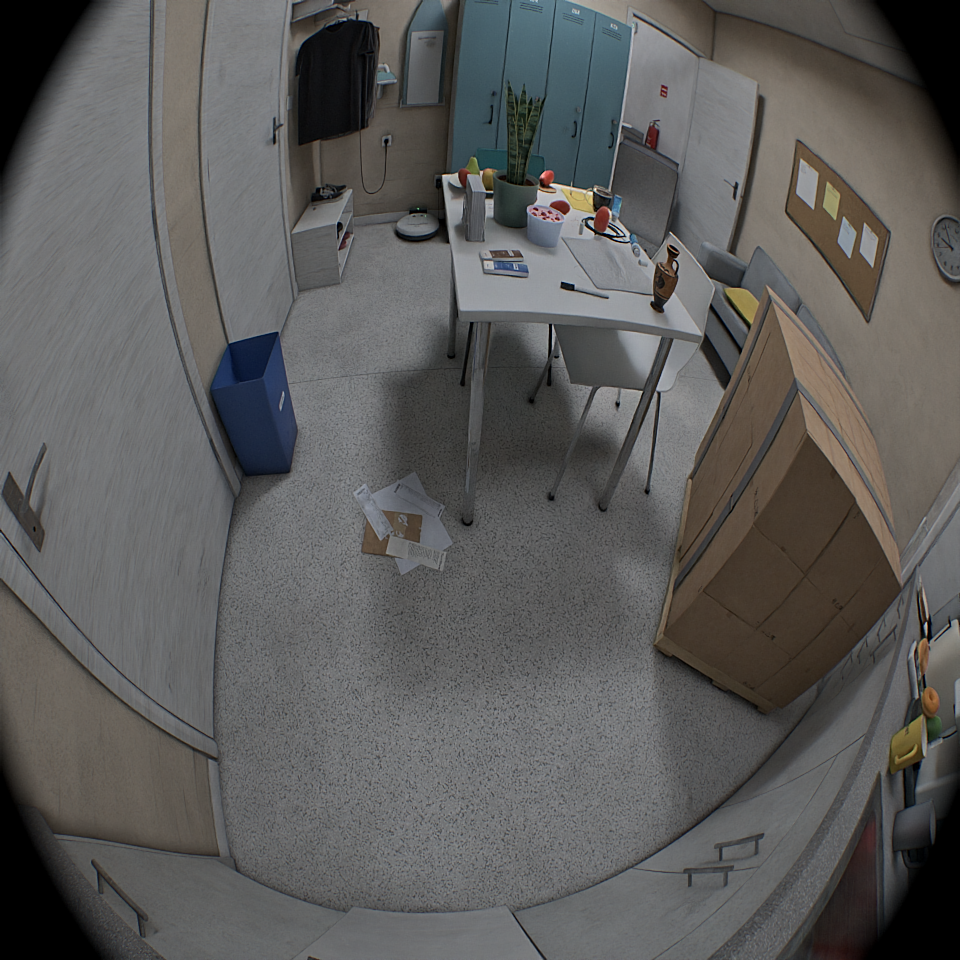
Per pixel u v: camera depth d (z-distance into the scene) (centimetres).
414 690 107.6
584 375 115.1
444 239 259.0
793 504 60.4
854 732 26.1
